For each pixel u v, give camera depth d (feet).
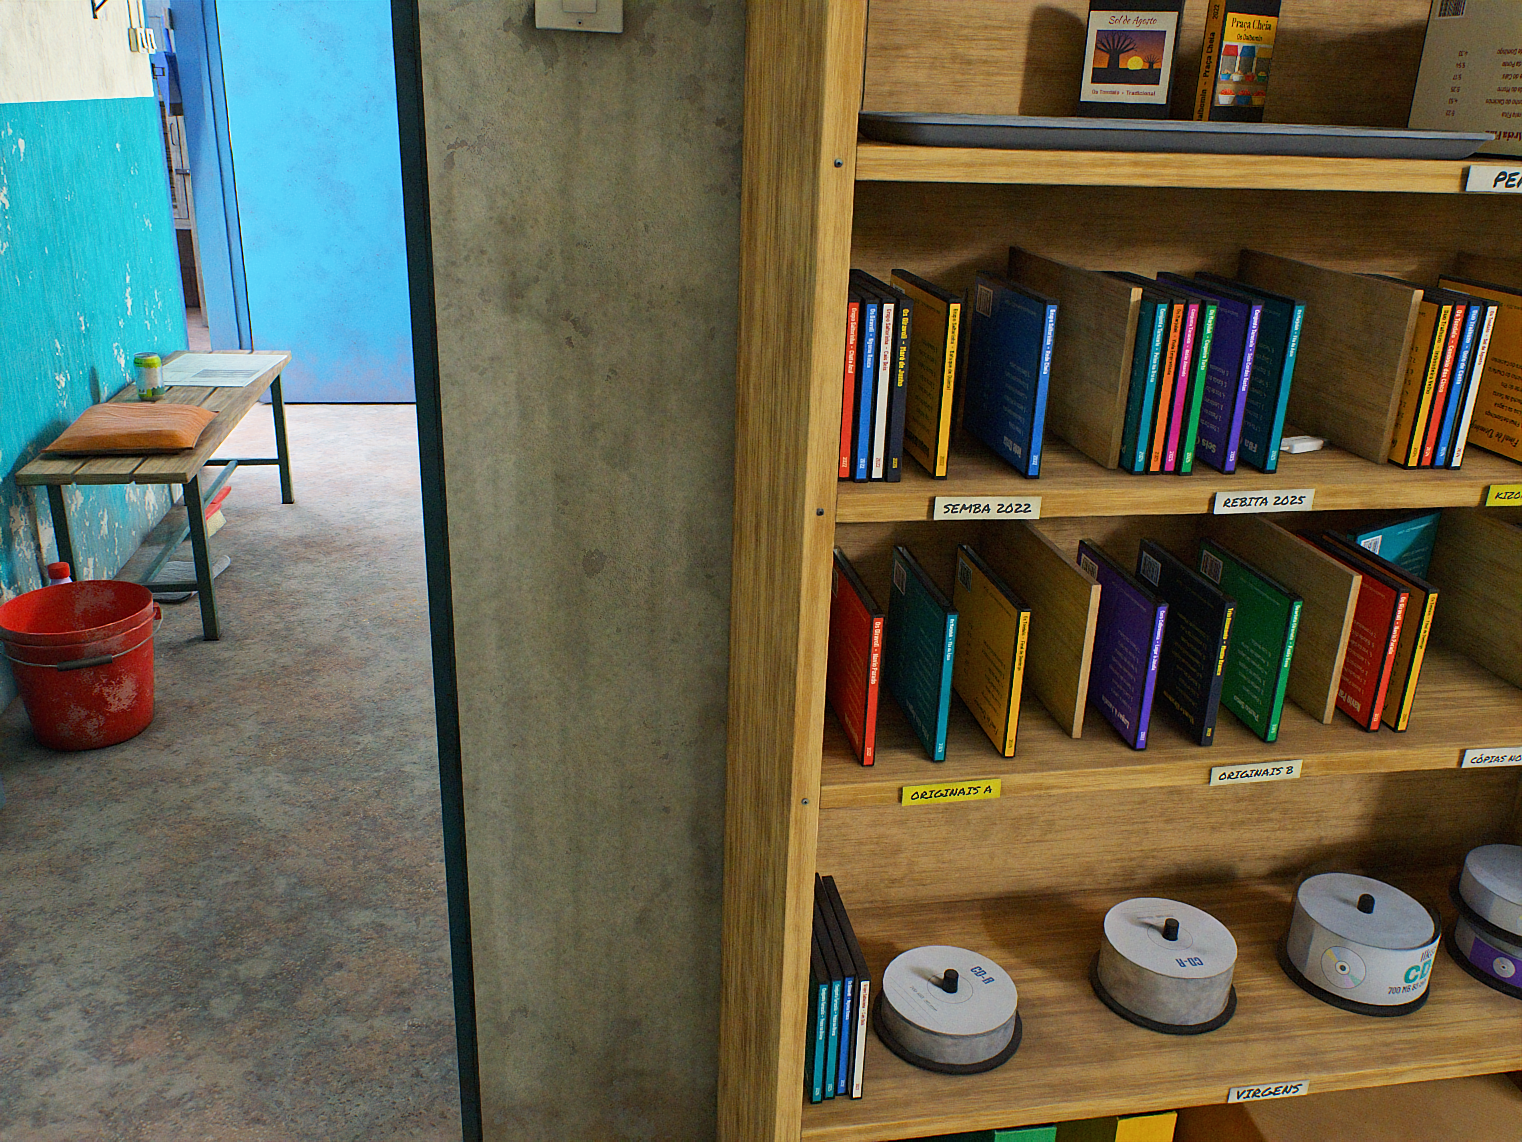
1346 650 3.413
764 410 3.161
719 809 4.109
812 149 2.544
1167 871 4.466
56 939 6.230
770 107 2.964
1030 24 3.370
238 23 14.741
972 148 2.559
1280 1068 3.639
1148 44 3.216
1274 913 4.336
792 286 2.778
